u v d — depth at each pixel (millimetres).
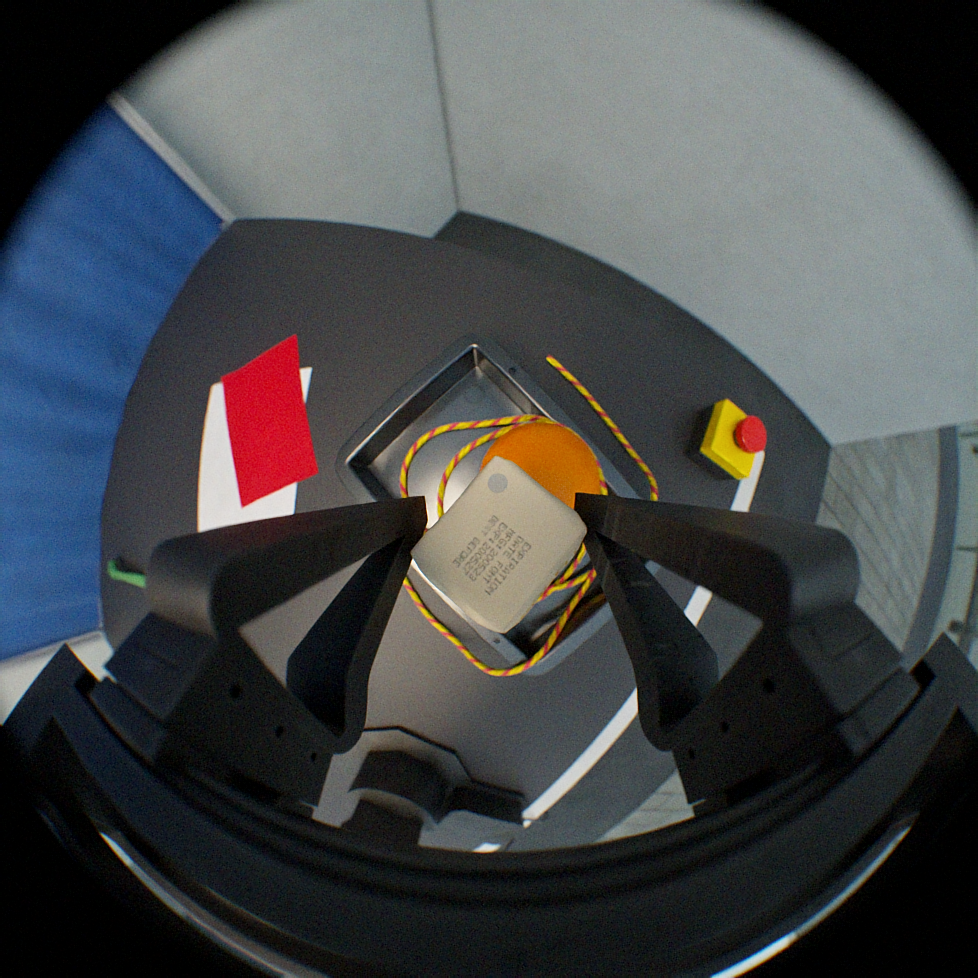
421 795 246
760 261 684
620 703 312
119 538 320
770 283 738
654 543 52
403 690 314
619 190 765
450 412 303
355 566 317
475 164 874
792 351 942
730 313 1037
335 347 321
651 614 59
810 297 639
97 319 174
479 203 1132
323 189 547
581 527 79
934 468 1180
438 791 275
